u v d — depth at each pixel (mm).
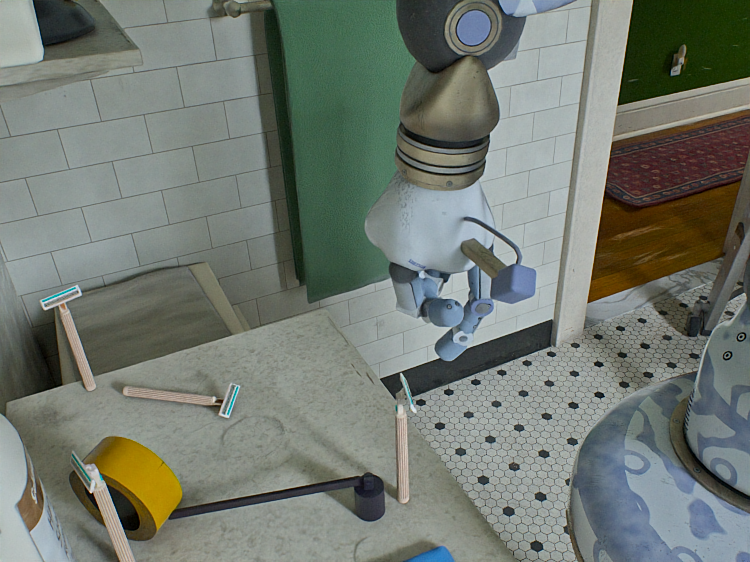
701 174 3203
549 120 1707
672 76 3664
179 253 1429
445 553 580
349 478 612
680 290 2362
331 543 604
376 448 701
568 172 1822
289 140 1387
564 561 1471
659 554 491
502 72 1576
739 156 3367
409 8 358
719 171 3211
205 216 1416
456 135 389
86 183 1277
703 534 500
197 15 1225
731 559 482
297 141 1286
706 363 544
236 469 684
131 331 1203
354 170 1376
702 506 520
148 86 1245
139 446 582
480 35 352
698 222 2802
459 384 1988
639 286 2395
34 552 443
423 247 429
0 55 82
